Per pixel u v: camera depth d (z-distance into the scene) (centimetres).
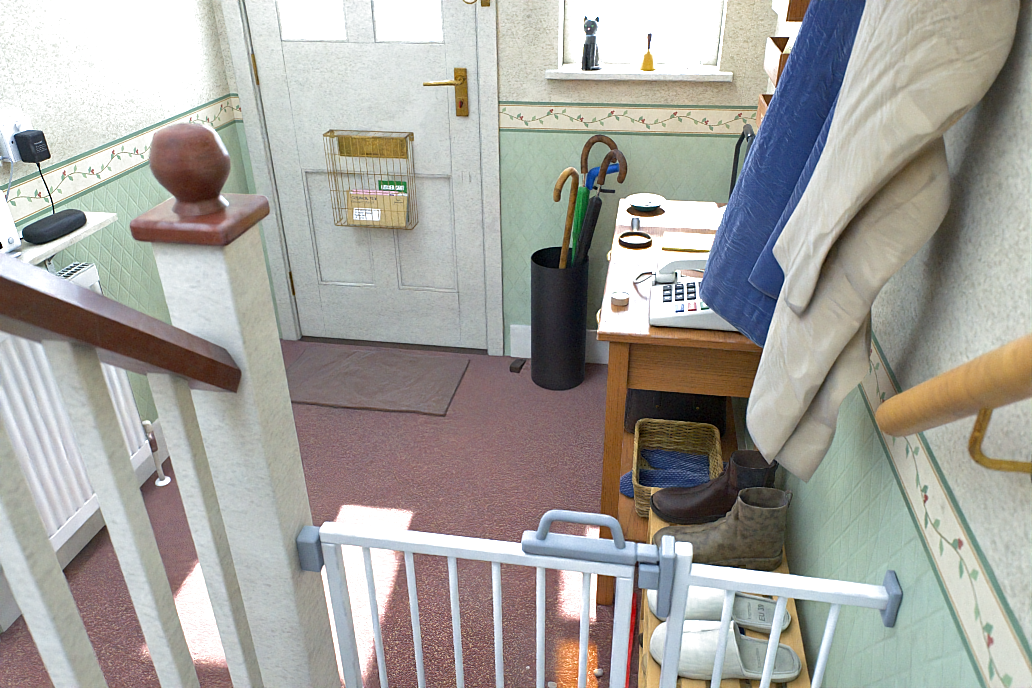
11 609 191.8
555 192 227.1
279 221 293.2
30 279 60.6
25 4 183.9
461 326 303.0
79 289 66.7
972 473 78.3
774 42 198.7
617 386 162.7
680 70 243.8
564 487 233.9
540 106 255.8
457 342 306.8
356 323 310.7
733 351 155.6
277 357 99.3
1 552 64.5
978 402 61.4
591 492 231.7
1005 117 77.1
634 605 192.9
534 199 271.6
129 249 225.3
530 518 222.1
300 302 310.4
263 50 264.2
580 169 263.7
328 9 255.9
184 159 81.4
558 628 188.0
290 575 108.6
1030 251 70.0
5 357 174.5
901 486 97.6
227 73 268.9
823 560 132.7
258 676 107.5
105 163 213.1
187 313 89.8
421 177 277.6
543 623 110.1
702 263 165.3
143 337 74.1
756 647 130.1
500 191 271.9
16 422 178.9
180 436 85.7
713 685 110.0
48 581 67.1
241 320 89.7
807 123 117.1
